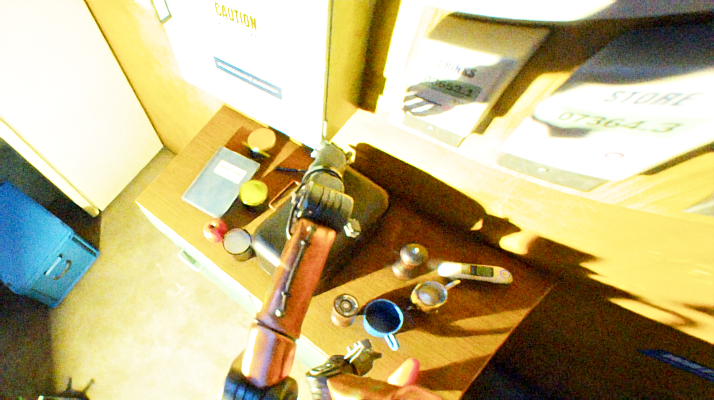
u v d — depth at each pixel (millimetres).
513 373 1557
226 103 1430
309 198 599
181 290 2061
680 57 537
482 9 579
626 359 1110
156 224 1459
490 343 954
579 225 832
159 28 1353
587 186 687
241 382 581
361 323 1040
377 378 983
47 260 1973
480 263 1024
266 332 561
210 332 1936
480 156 811
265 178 1282
